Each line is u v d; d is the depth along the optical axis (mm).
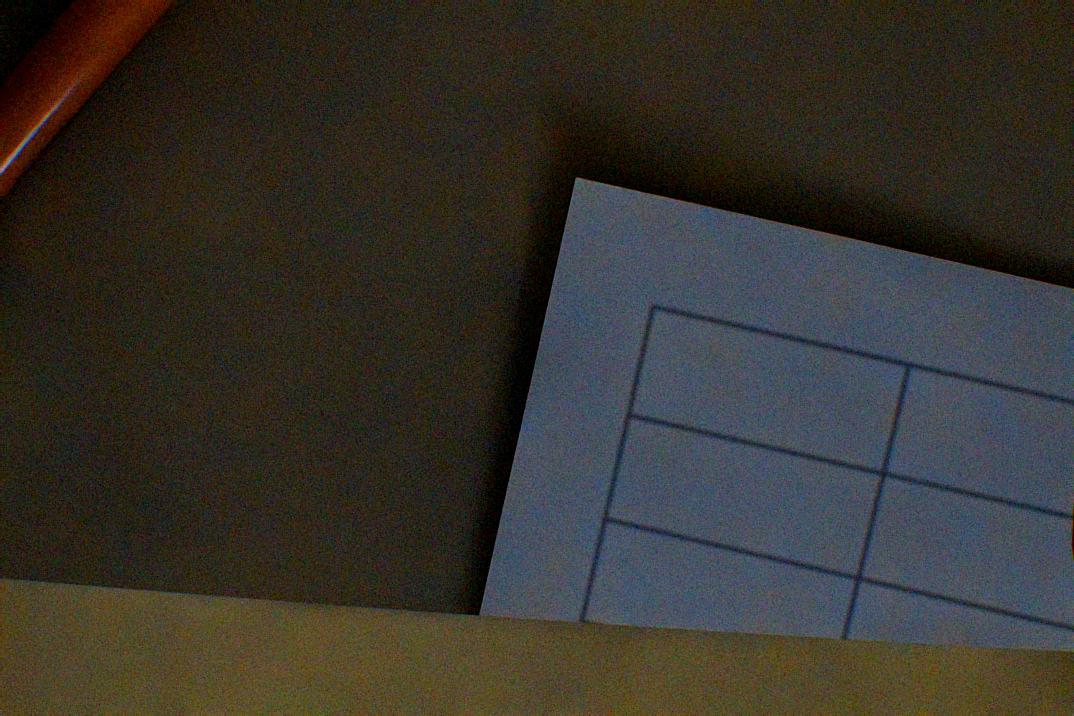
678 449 286
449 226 294
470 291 293
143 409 301
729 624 286
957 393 281
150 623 55
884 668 56
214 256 299
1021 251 281
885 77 284
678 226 285
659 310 285
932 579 282
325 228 297
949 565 281
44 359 303
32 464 303
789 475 284
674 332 285
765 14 287
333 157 296
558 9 292
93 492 302
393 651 55
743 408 285
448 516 293
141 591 57
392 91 295
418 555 294
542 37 292
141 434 301
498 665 55
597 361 287
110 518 301
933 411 281
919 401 281
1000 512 280
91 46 292
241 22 299
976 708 54
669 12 289
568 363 287
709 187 288
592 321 286
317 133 297
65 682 52
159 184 301
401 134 295
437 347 294
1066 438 279
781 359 284
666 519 286
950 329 281
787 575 284
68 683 52
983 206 282
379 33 296
